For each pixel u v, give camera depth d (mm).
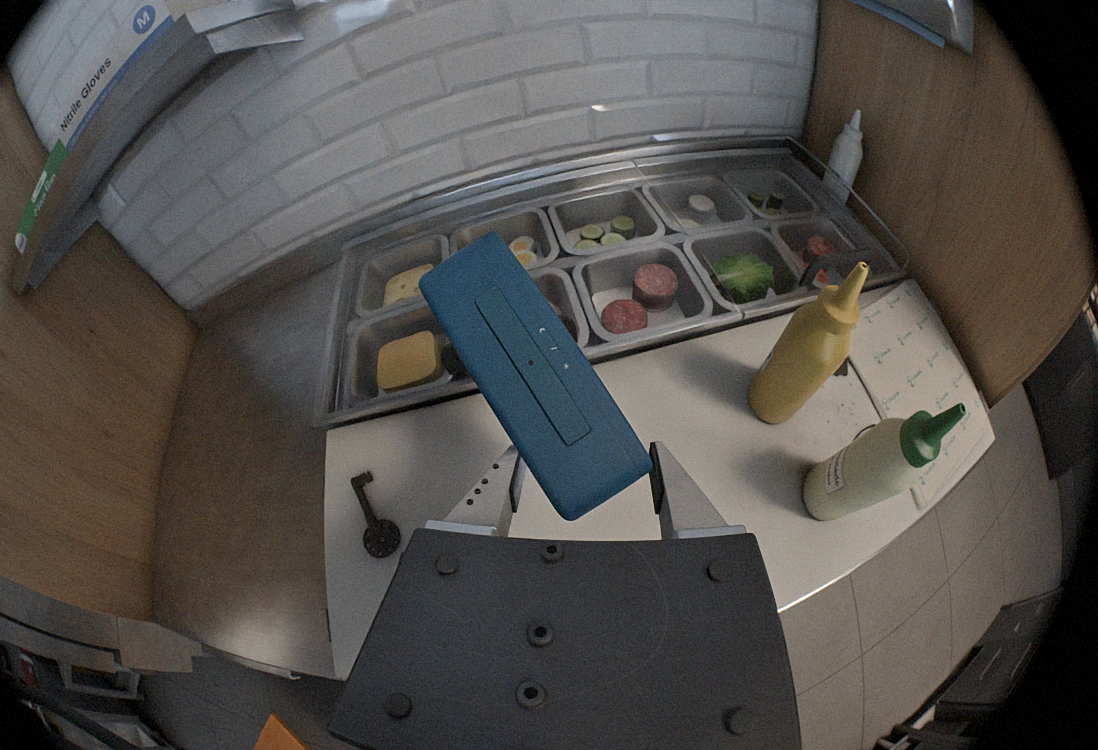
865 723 415
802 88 437
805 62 385
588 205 626
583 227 638
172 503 475
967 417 230
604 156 577
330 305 612
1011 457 552
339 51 362
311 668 309
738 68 429
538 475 151
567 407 150
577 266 530
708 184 596
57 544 207
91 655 168
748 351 382
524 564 89
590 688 57
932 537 691
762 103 485
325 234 635
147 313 552
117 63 104
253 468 473
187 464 511
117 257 457
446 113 491
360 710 52
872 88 282
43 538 179
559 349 156
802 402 282
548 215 656
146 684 894
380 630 72
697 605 69
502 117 512
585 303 493
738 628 61
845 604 750
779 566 263
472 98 476
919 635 507
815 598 810
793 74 415
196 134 379
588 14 368
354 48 365
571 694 56
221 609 359
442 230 652
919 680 376
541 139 555
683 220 584
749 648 55
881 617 651
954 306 282
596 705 53
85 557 262
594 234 623
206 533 430
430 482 389
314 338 579
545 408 151
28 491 176
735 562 77
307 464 456
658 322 524
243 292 673
